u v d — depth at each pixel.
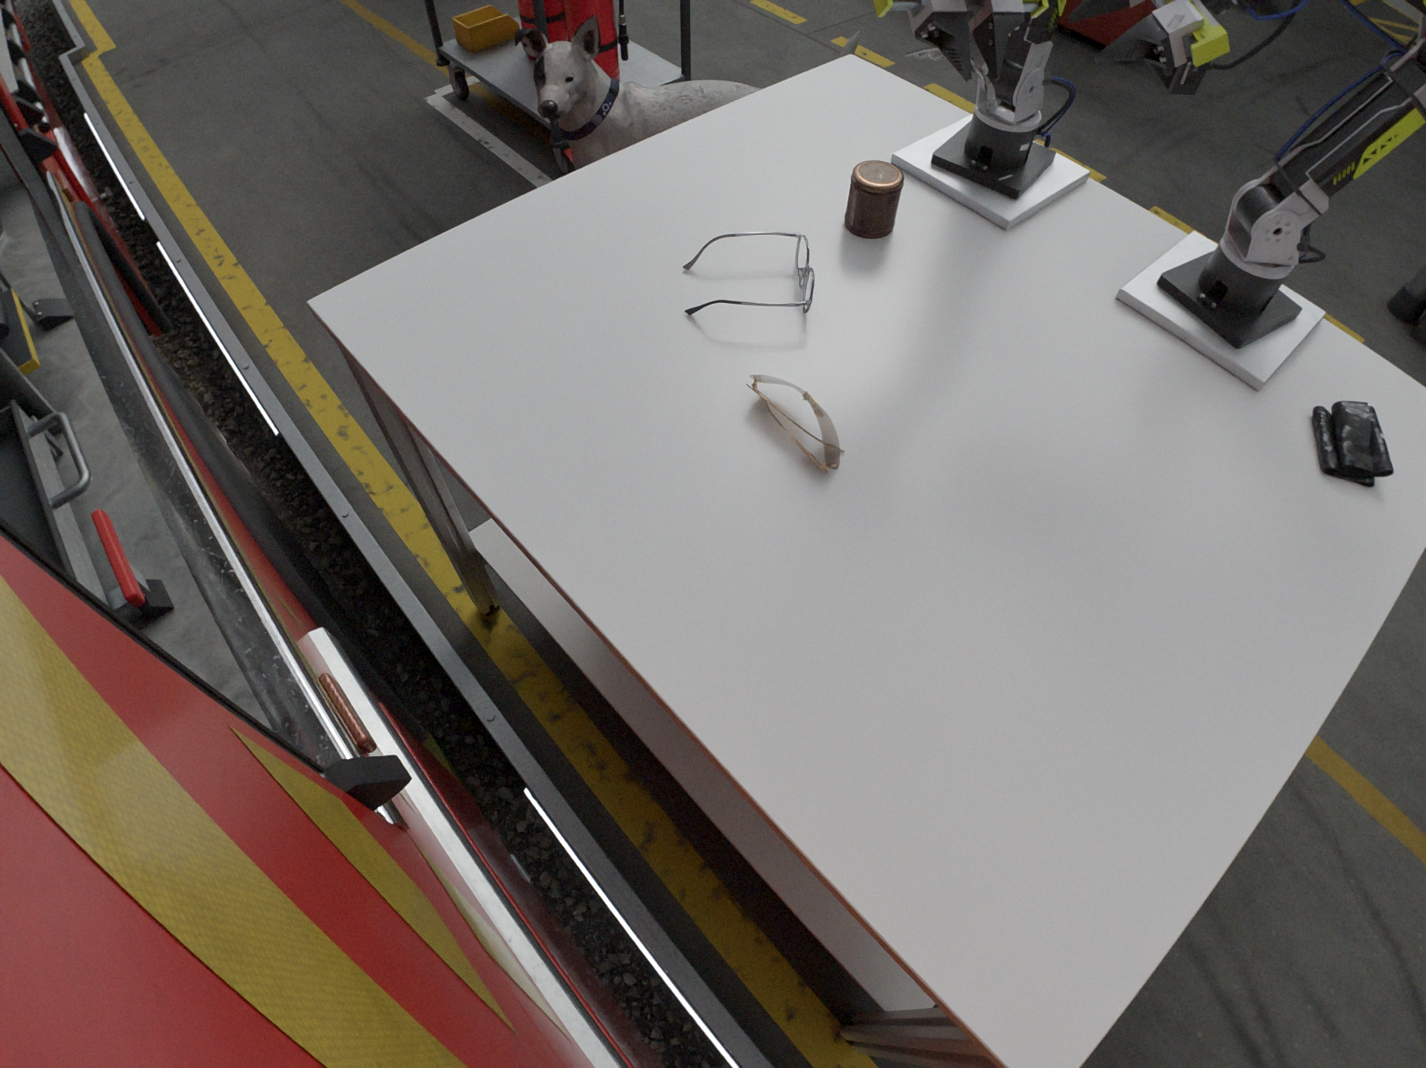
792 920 1.359
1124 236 1.067
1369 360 0.953
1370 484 0.837
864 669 0.713
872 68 1.306
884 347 0.934
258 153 2.623
